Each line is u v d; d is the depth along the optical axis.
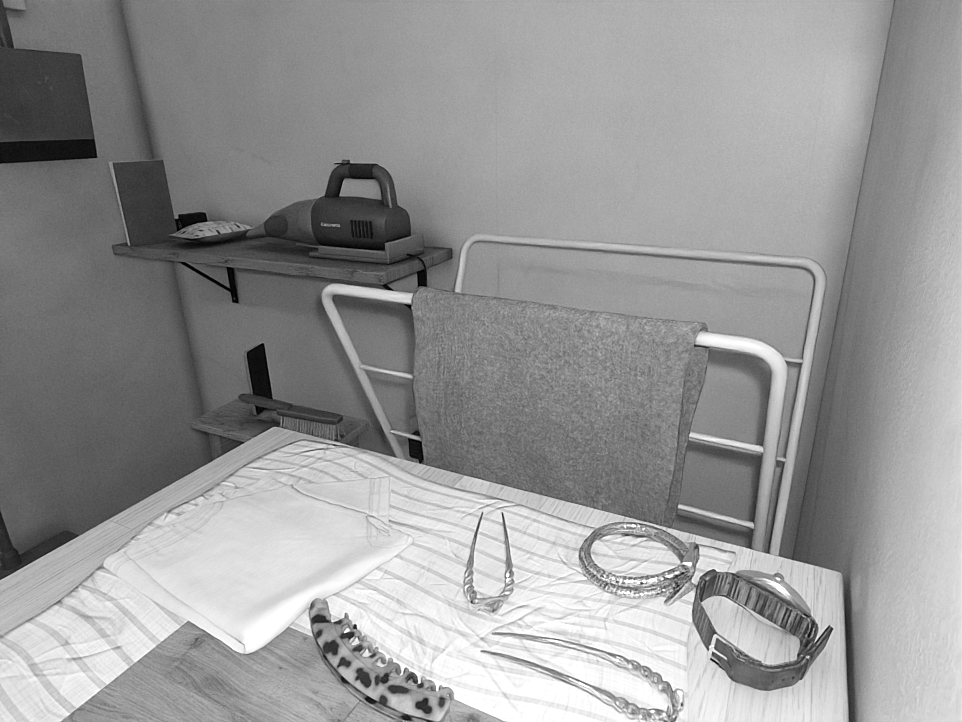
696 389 0.608
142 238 1.393
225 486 0.569
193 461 1.848
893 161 0.574
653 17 0.978
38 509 1.473
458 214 1.250
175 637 0.398
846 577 0.460
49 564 0.474
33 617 0.420
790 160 0.956
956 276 0.275
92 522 1.596
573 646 0.372
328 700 0.352
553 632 0.399
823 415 0.959
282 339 1.600
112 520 0.525
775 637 0.393
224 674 0.371
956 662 0.197
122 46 1.495
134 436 1.667
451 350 0.703
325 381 1.578
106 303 1.549
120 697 0.357
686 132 1.010
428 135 1.224
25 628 0.411
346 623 0.390
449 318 0.690
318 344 1.547
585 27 1.029
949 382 0.259
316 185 1.390
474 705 0.350
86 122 1.384
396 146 1.264
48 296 1.427
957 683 0.193
